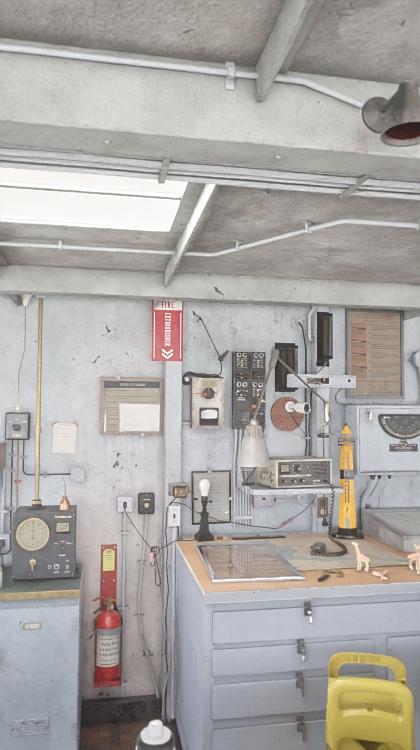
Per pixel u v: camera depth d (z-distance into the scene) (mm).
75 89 1041
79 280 2663
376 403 3639
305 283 2860
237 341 3495
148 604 3330
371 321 3652
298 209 1884
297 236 2174
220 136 1086
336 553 2942
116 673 3141
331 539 3155
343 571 2626
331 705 2010
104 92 1050
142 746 1057
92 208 1892
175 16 967
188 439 3415
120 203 1845
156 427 3378
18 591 2759
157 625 3334
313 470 3235
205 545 3050
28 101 1025
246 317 3512
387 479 3629
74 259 2524
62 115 1035
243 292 2801
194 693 2558
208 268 2668
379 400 3643
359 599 2462
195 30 1002
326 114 1127
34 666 2742
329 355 3485
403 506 3640
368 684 1990
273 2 932
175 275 2744
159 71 1071
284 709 2374
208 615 2344
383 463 3436
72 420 3300
